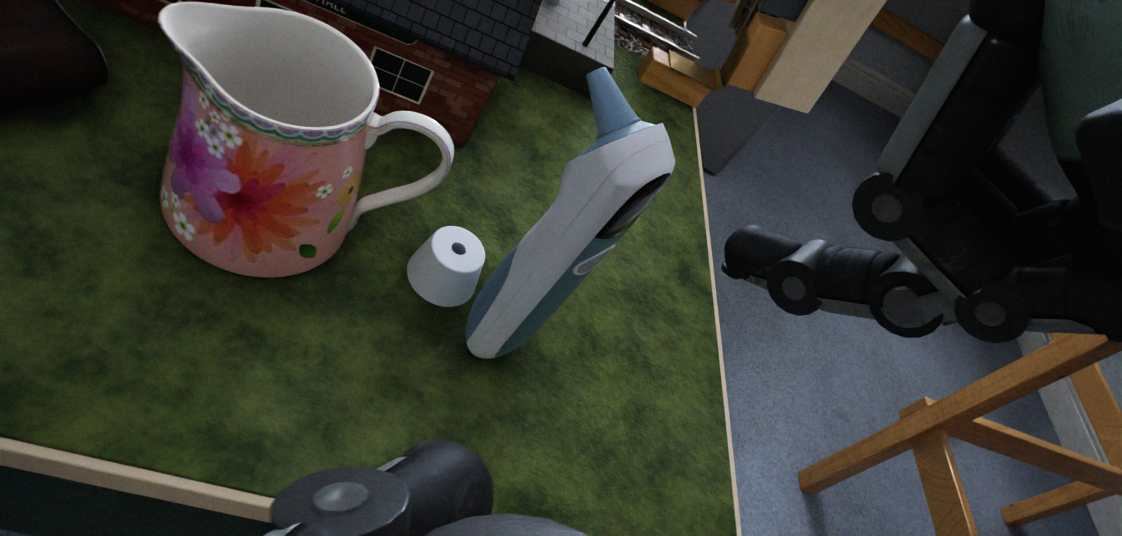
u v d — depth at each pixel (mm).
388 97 404
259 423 285
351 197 319
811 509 1569
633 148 249
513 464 328
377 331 334
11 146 300
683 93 581
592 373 380
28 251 280
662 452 372
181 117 280
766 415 1670
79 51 311
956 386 2127
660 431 380
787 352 1839
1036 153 2663
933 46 2783
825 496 1612
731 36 1847
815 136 2628
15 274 273
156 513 283
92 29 354
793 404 1737
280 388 297
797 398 1756
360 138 291
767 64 555
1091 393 1787
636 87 566
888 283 201
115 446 256
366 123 288
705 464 381
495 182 428
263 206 286
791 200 2282
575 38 505
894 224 171
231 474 269
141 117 339
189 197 291
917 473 1811
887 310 203
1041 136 2667
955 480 1263
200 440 271
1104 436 1726
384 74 392
